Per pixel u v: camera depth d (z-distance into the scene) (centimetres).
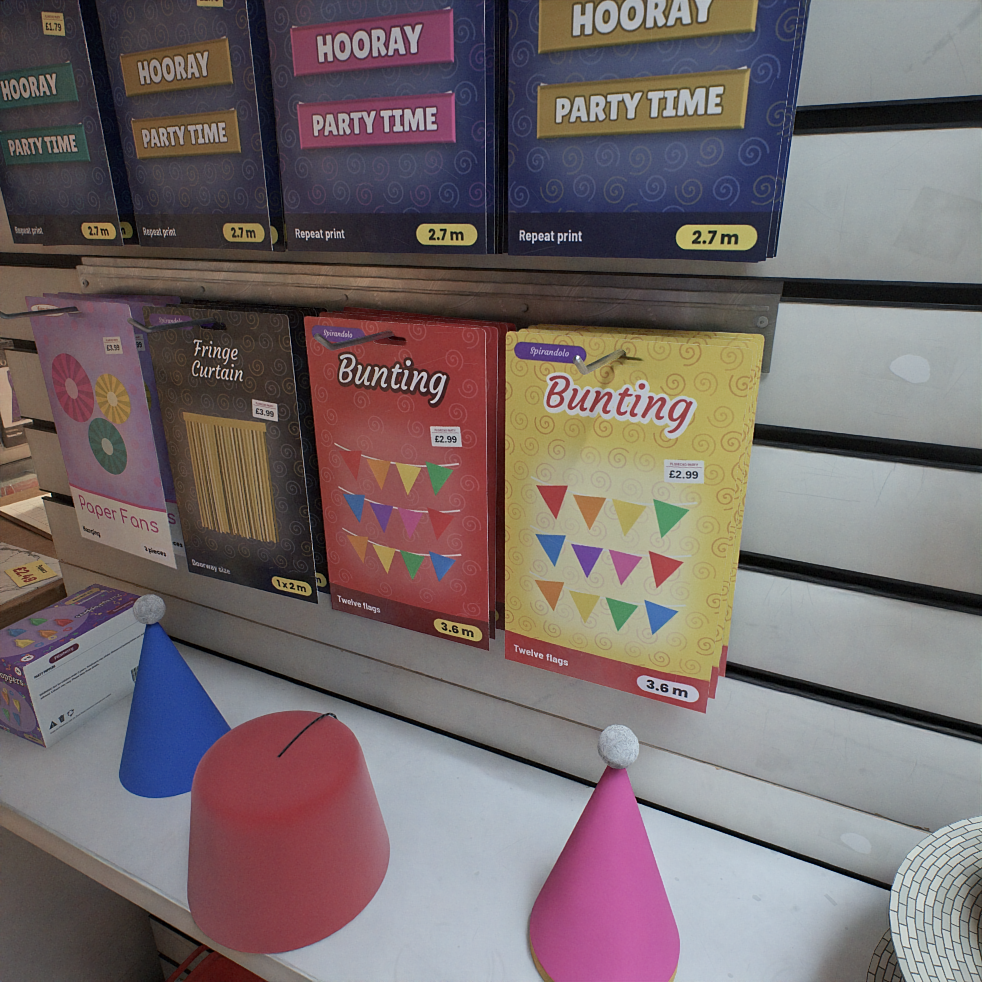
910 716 54.2
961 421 45.1
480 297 56.9
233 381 62.3
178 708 67.5
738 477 47.8
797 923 55.3
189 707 68.3
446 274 58.5
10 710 73.9
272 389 61.0
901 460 47.4
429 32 44.9
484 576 58.0
